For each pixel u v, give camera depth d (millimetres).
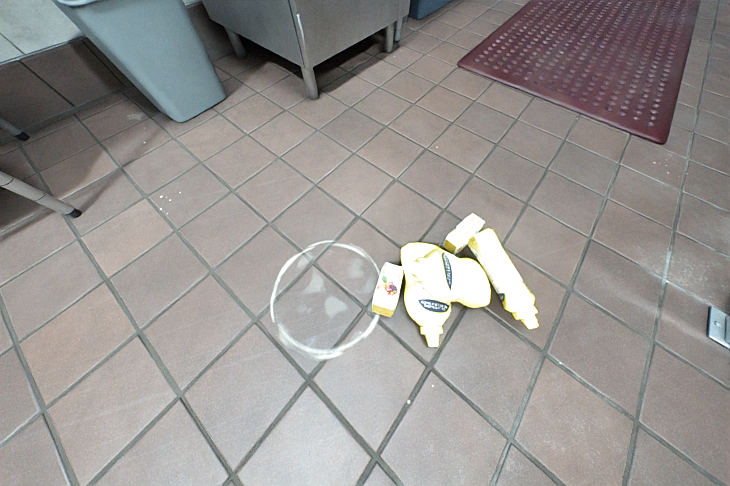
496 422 382
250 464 354
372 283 493
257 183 624
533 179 638
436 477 349
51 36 661
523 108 794
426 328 406
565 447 367
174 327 448
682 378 414
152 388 400
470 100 814
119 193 602
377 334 444
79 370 412
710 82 883
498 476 351
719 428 380
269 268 507
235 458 357
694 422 384
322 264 512
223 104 791
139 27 550
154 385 402
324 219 569
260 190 612
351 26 703
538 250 534
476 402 394
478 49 975
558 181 635
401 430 375
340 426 377
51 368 413
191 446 363
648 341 443
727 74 913
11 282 487
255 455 359
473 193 613
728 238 553
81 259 512
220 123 743
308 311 464
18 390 397
